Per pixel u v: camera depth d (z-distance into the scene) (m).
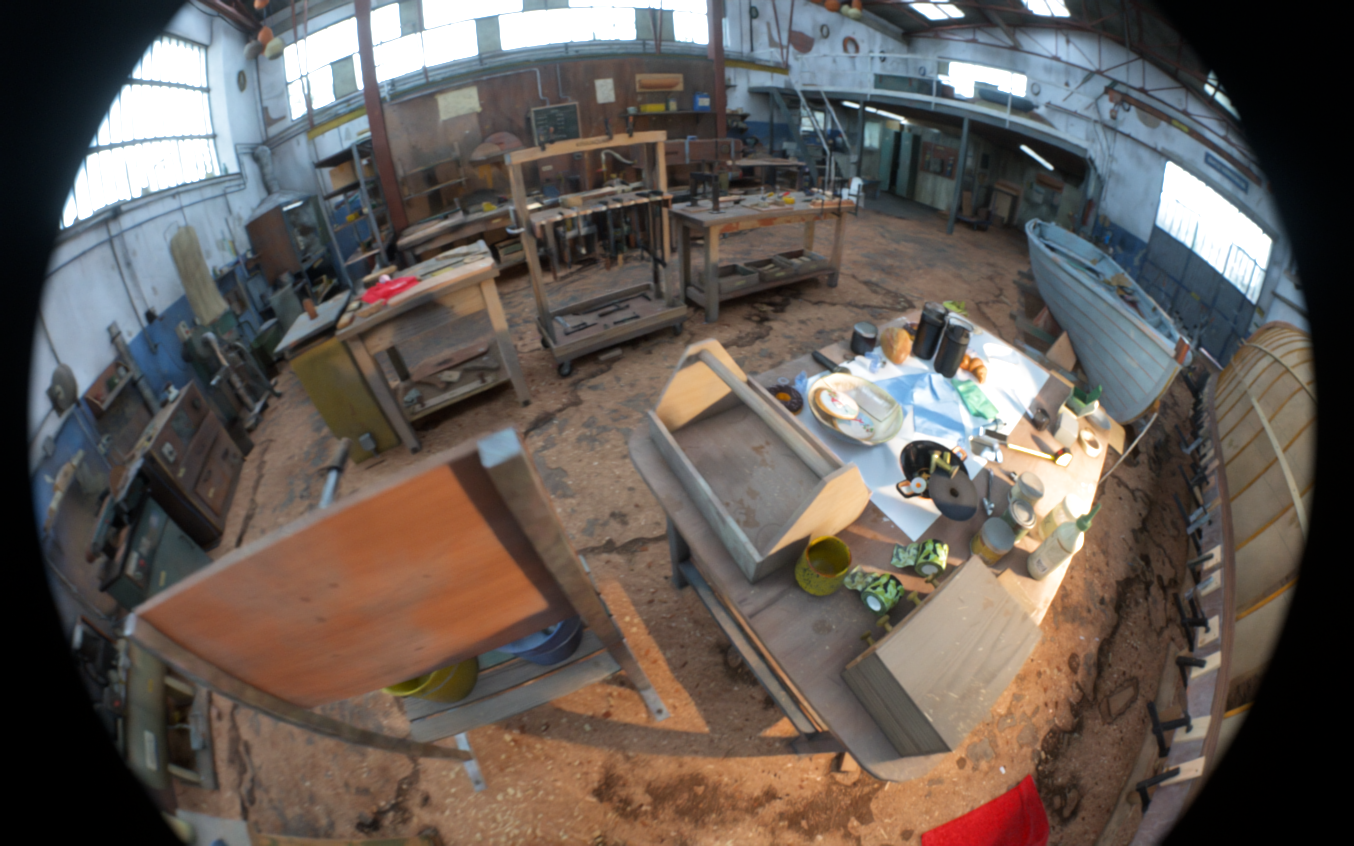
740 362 2.418
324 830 0.465
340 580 0.309
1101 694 0.657
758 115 7.071
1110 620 0.876
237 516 1.541
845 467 0.525
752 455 0.827
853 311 2.914
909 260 3.971
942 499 0.629
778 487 0.761
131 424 0.835
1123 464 1.476
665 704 1.053
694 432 0.887
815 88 5.908
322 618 0.318
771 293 3.144
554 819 0.745
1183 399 1.880
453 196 3.265
